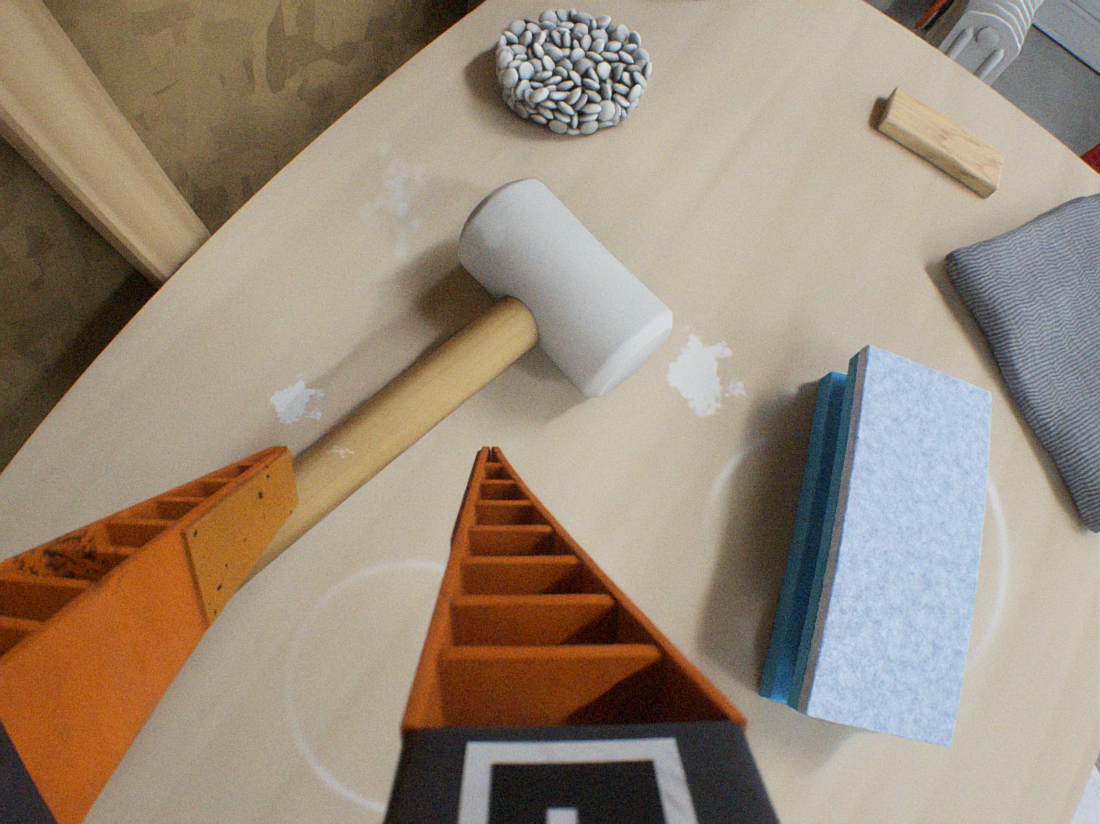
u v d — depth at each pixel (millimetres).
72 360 411
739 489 273
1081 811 386
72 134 193
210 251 282
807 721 246
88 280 383
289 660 235
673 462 273
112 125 207
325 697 232
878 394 242
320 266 285
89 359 427
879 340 302
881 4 1727
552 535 91
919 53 377
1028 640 264
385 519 255
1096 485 272
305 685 233
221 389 264
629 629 68
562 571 81
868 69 364
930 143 333
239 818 215
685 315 295
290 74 430
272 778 221
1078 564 278
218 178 437
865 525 225
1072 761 248
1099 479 272
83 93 187
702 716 54
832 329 301
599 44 310
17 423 392
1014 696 256
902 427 238
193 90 363
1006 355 295
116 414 256
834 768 241
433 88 322
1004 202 343
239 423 260
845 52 366
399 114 315
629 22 352
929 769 243
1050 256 318
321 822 218
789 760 241
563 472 268
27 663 55
